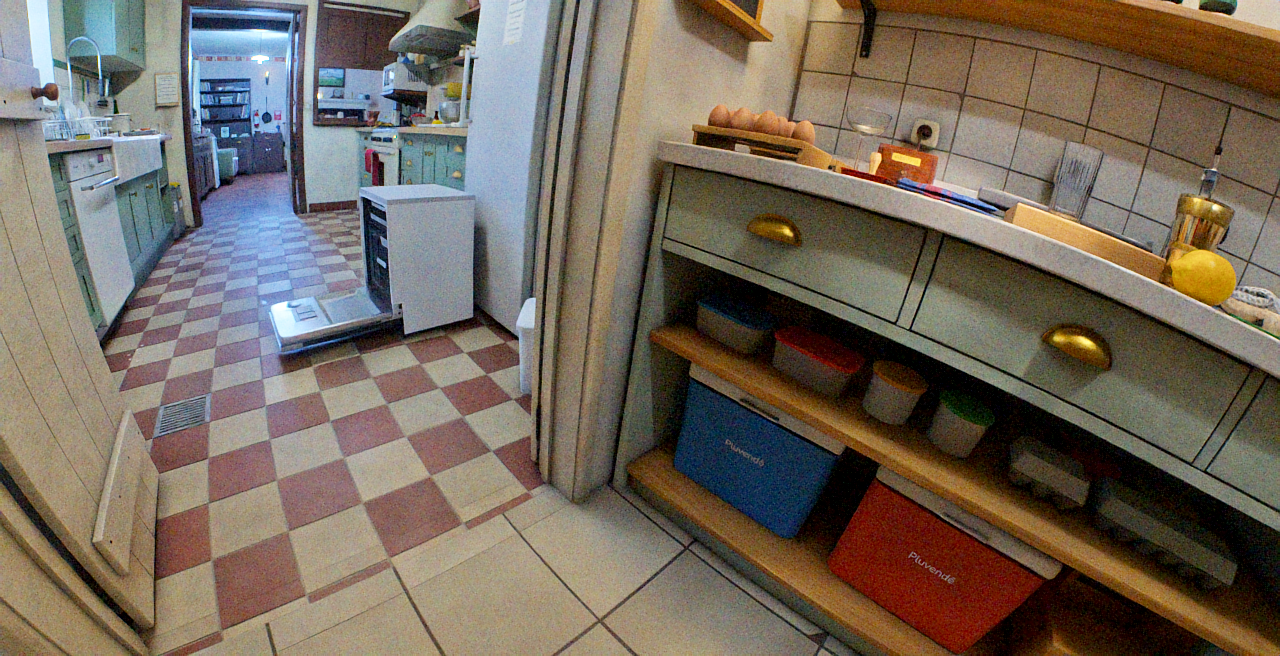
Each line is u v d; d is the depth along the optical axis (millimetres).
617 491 1128
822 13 939
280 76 6141
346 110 7371
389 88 3245
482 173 1716
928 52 797
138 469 573
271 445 961
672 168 770
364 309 1607
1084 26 497
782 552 881
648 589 855
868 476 1151
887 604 737
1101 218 629
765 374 816
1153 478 594
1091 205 639
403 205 1444
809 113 1054
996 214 660
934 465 602
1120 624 559
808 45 996
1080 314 381
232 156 4821
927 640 667
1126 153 555
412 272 1586
